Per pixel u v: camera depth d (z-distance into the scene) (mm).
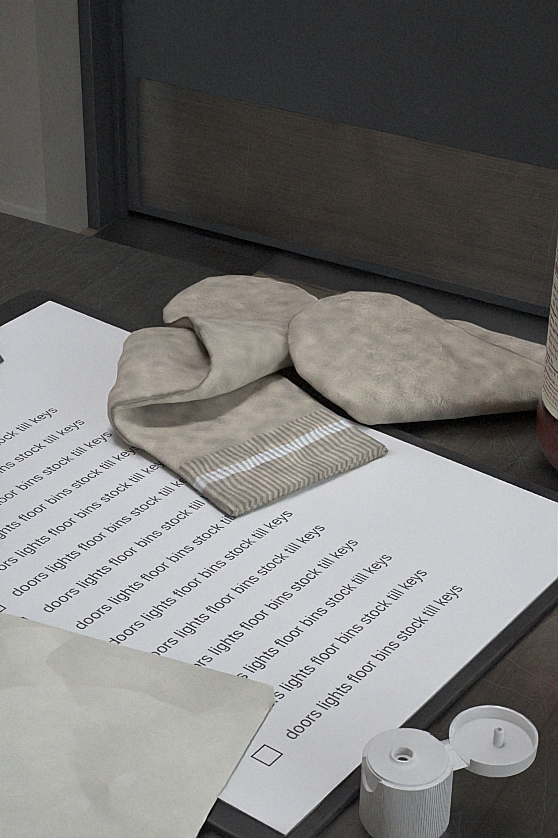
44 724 586
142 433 727
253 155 2798
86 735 581
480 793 568
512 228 2628
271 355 761
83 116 2841
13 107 2761
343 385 744
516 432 753
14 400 762
